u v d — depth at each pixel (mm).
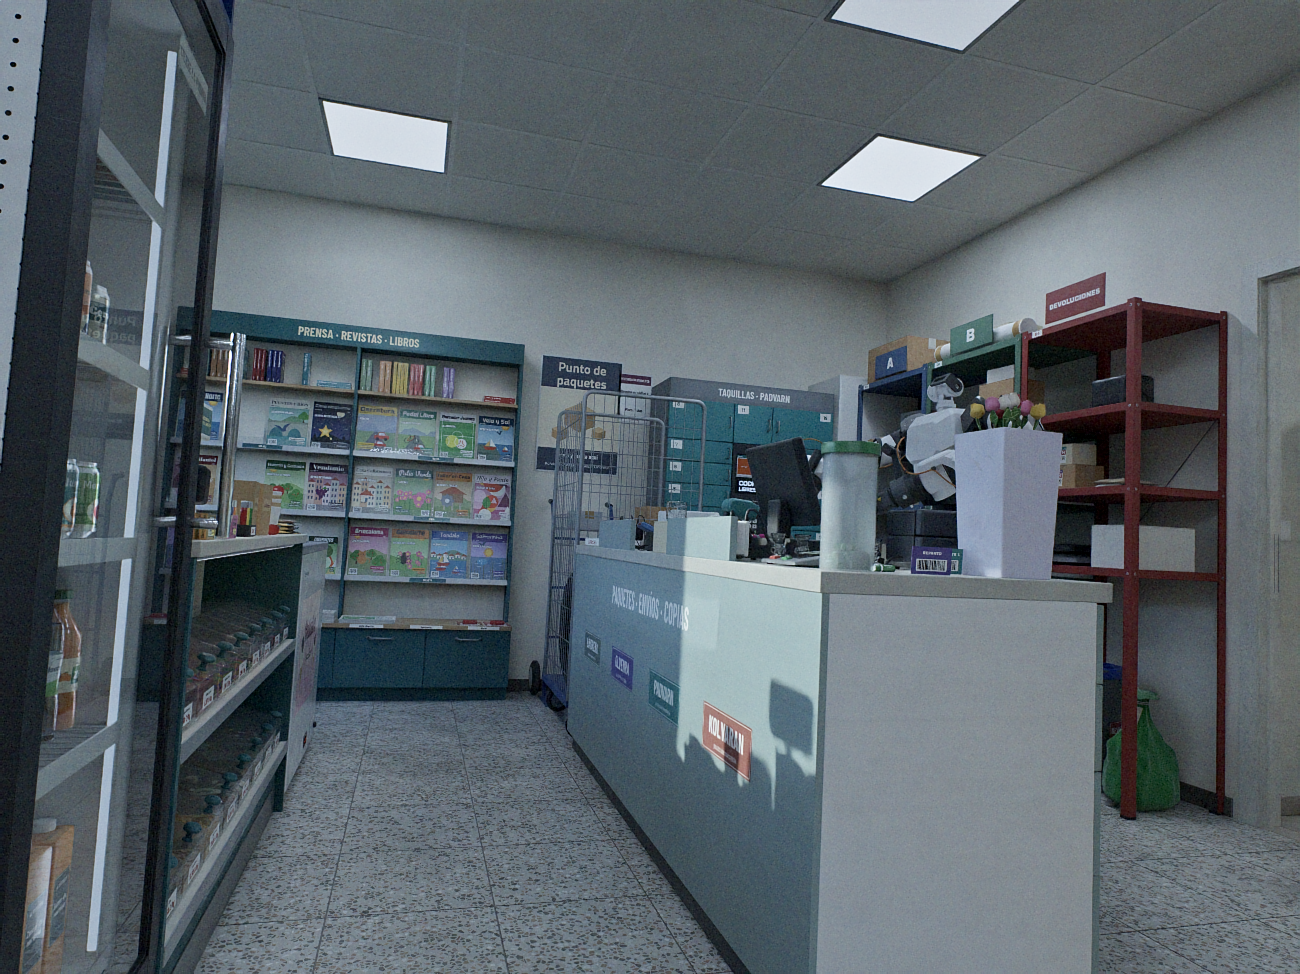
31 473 807
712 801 1903
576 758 3456
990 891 1527
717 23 2933
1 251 805
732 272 5359
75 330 856
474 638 4489
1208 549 3259
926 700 1510
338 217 4708
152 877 1281
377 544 4619
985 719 1542
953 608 1535
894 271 5436
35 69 820
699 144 3833
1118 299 3766
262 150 4124
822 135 3691
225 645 1769
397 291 4777
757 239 4989
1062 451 3523
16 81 815
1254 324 3127
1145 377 3206
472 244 4908
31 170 819
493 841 2484
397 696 4423
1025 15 2805
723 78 3278
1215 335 3291
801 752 1498
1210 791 3178
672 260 5250
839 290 5567
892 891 1472
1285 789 3168
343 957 1776
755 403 4922
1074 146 3676
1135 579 3058
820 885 1435
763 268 5421
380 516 4560
